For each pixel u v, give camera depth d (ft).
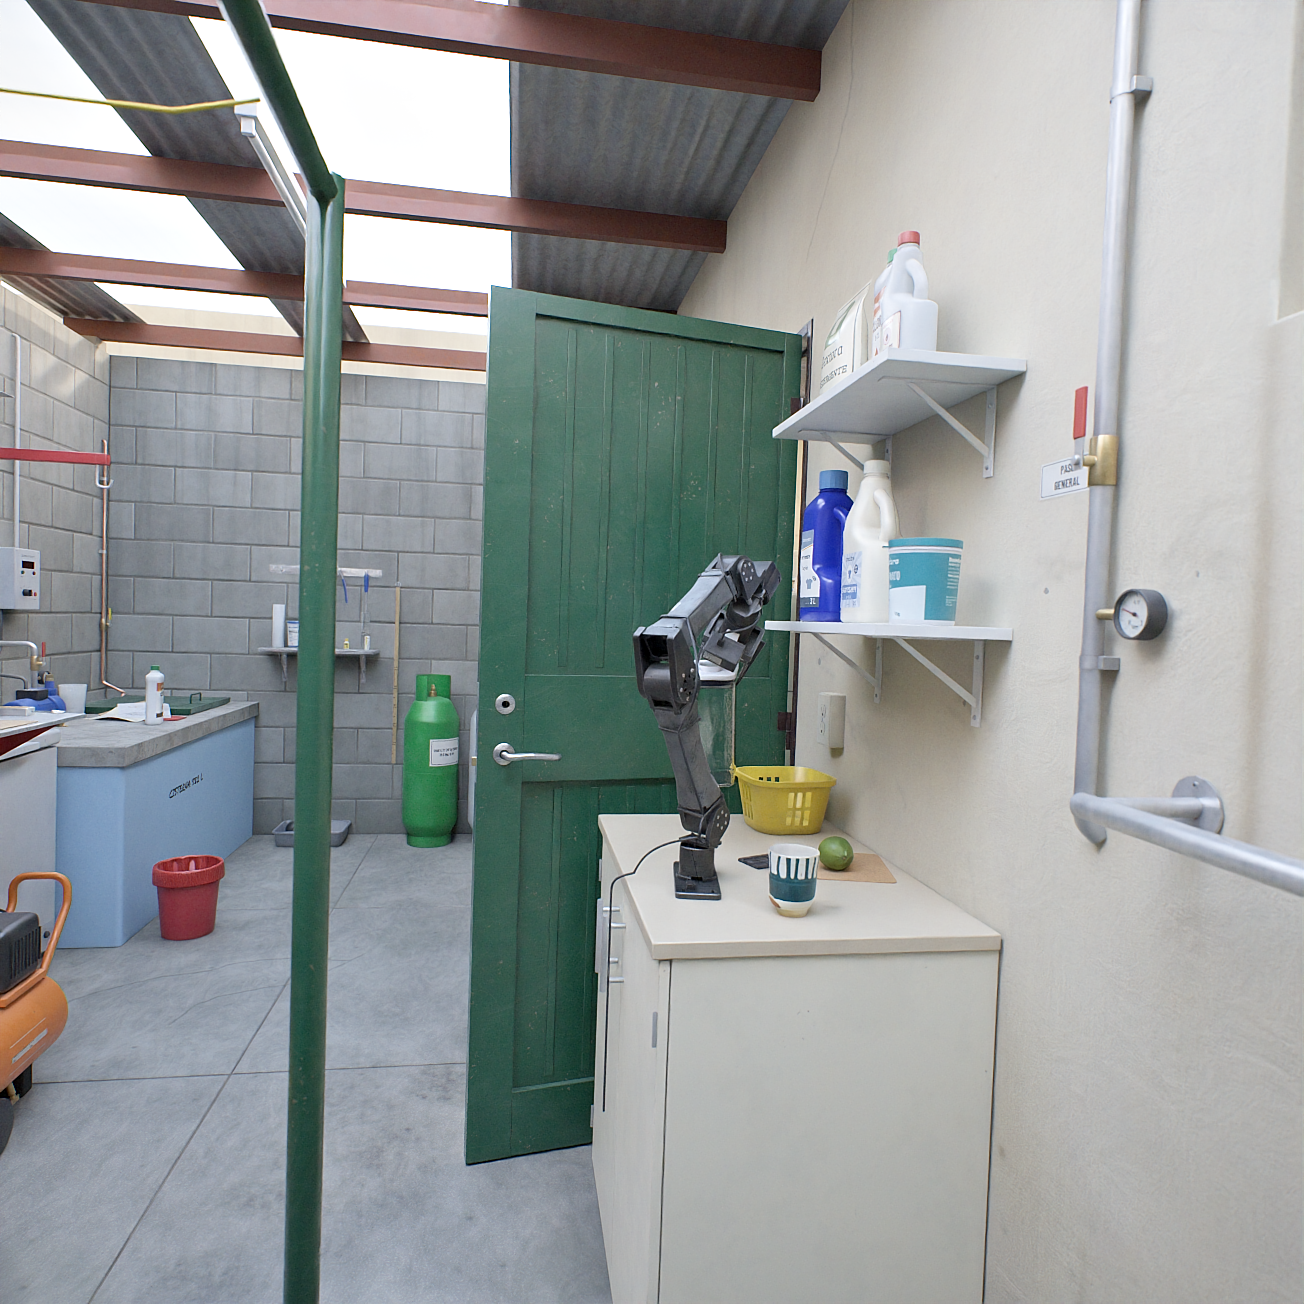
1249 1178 2.829
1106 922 3.533
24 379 13.033
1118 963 3.458
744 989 4.059
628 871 5.071
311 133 2.820
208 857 11.799
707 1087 4.050
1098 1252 3.525
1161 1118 3.211
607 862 6.167
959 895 4.676
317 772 3.280
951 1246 4.281
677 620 4.560
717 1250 4.090
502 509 6.665
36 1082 7.809
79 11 7.235
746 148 8.921
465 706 16.971
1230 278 3.006
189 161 9.560
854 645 6.214
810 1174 4.149
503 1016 6.846
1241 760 2.906
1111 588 3.555
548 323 6.772
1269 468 2.828
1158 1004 3.241
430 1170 6.755
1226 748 2.967
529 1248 5.963
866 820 5.918
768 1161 4.112
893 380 4.378
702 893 4.602
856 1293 4.211
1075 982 3.713
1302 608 2.698
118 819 10.818
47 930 10.394
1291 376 2.757
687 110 8.311
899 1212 4.230
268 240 11.783
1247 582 2.901
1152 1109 3.256
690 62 7.121
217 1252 5.831
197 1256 5.790
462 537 16.819
